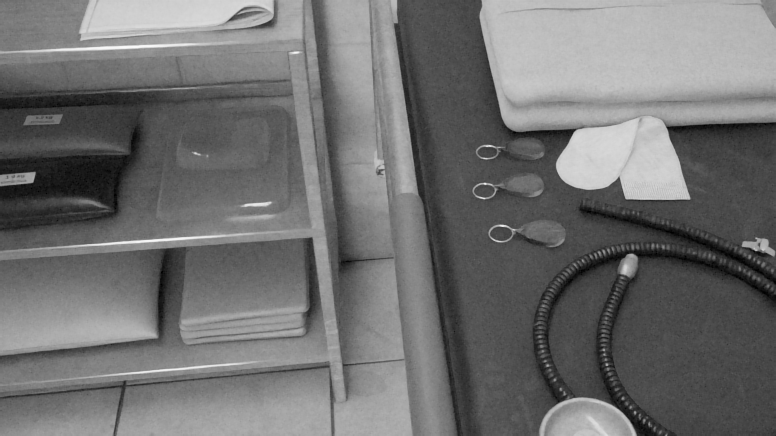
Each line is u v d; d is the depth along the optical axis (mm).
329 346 1604
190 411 1705
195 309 1587
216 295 1614
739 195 1028
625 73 1066
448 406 534
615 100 1070
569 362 837
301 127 1247
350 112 1729
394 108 761
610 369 815
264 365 1615
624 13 1168
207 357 1608
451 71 1201
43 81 1581
